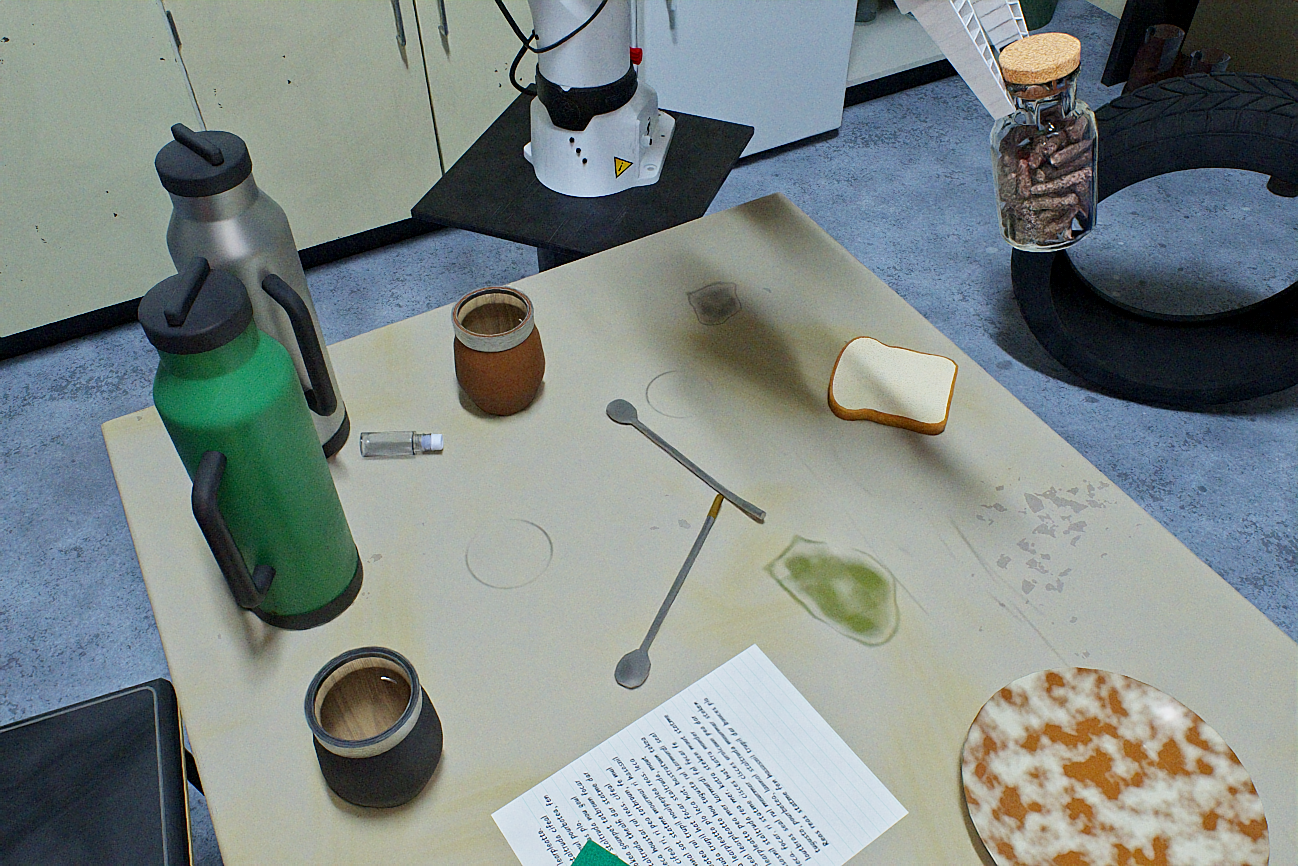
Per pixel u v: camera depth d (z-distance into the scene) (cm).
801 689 81.4
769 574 88.8
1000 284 231.5
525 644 84.4
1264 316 205.0
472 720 79.9
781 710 80.2
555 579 88.7
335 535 82.0
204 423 68.6
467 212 132.4
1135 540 90.8
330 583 83.6
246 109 200.9
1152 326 214.9
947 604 86.5
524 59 221.3
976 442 98.8
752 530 92.0
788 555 90.1
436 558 90.4
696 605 86.8
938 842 73.2
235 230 80.1
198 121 198.4
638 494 95.0
